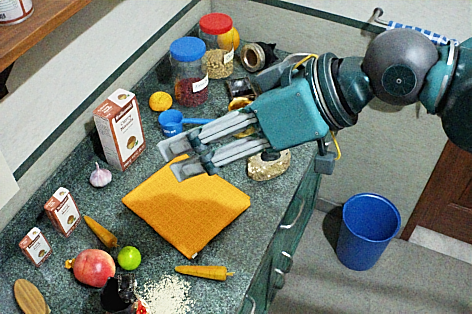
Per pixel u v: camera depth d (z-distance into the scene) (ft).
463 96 1.363
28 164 3.336
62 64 3.314
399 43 1.430
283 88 1.630
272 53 4.830
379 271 6.599
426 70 1.427
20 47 2.204
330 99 1.564
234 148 1.803
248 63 4.875
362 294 6.358
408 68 1.414
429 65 1.430
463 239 6.890
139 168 3.998
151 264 3.396
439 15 4.242
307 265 6.639
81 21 3.333
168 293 3.251
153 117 4.421
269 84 1.723
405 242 6.931
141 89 4.460
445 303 6.278
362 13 4.595
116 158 3.844
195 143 1.821
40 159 3.452
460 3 4.057
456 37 4.327
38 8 2.407
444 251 6.832
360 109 1.597
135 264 3.258
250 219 3.688
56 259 3.386
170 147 1.917
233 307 3.200
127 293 2.540
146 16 4.145
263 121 1.673
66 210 3.378
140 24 4.103
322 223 7.120
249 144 1.768
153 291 3.254
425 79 1.434
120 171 3.969
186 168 1.941
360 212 6.592
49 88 3.273
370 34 4.735
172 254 3.458
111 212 3.687
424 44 1.433
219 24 4.393
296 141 1.666
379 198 6.307
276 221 3.683
